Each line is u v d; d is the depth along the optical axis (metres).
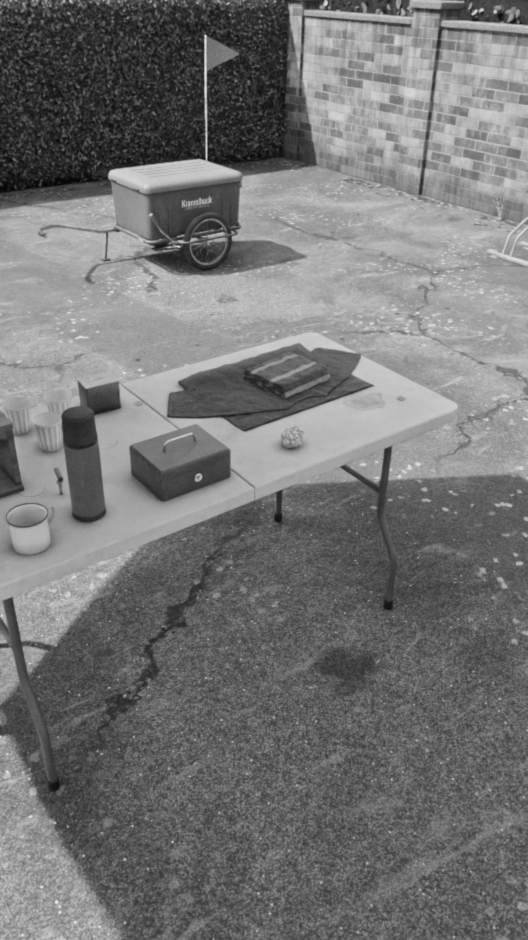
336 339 4.606
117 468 1.998
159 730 2.218
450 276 5.609
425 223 6.791
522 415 3.853
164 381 2.424
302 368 2.401
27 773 2.092
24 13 6.834
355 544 2.957
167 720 2.248
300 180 8.098
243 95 8.395
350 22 7.707
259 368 2.404
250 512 3.119
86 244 6.089
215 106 8.246
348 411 2.281
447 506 3.181
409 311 5.012
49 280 5.376
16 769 2.102
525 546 2.967
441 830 1.975
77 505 1.778
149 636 2.530
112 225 6.552
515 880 1.870
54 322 4.744
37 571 1.655
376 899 1.825
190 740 2.191
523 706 2.316
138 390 2.369
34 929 1.754
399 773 2.114
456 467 3.434
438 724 2.255
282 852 1.918
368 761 2.144
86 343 4.488
